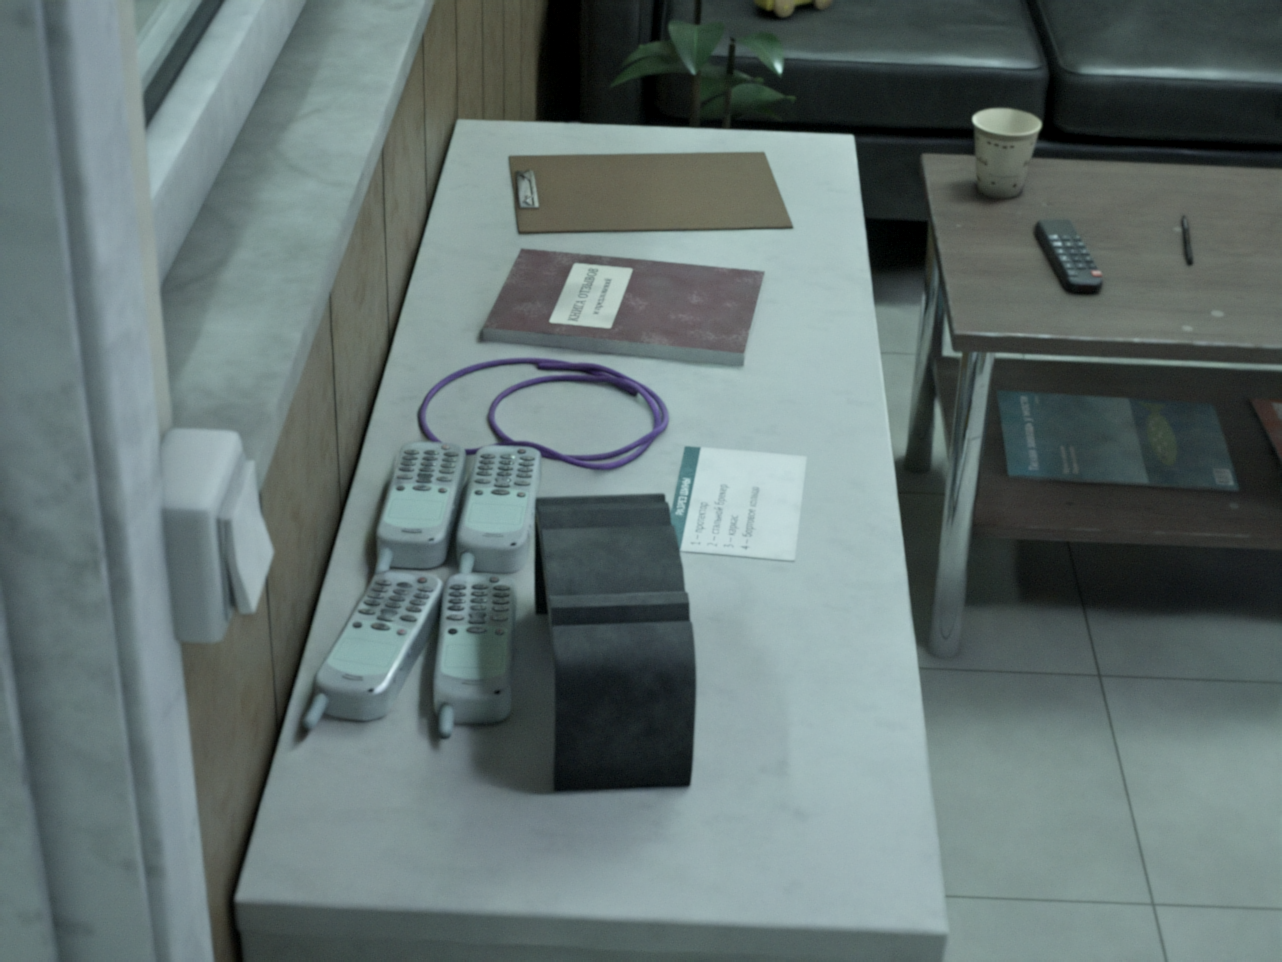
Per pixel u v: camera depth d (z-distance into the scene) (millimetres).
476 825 1239
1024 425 2743
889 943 1180
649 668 1229
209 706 1121
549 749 1300
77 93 799
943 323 2875
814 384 1695
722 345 1722
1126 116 3190
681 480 1565
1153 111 3185
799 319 1789
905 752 1307
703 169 2039
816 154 2086
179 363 1121
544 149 2077
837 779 1284
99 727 943
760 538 1502
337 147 1368
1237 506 2601
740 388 1687
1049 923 2231
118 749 949
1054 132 3276
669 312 1768
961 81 3171
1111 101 3179
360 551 1477
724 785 1276
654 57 2871
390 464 1575
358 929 1188
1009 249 2561
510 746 1302
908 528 2870
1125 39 3238
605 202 1969
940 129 3273
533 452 1550
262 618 1257
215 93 1303
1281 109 3175
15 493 882
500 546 1446
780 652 1391
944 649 2615
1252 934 2224
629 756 1251
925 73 3168
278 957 1215
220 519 950
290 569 1343
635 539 1302
